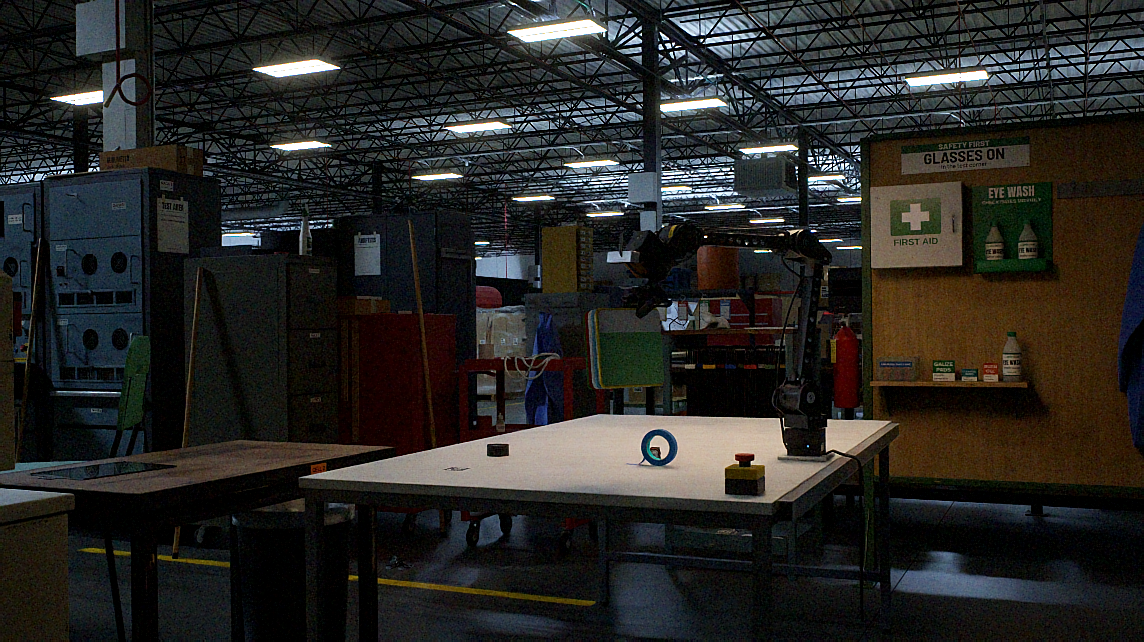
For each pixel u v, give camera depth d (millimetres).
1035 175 4357
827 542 5433
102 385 5699
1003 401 4413
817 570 3903
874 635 3800
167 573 4916
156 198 5602
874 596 4344
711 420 3939
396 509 5720
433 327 5866
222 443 3650
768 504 2097
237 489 2826
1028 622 3941
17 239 5973
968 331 4469
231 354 5329
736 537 4721
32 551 1540
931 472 4534
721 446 3085
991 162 4425
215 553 5347
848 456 2745
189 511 2724
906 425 4577
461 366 5439
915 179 4555
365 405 5801
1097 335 4264
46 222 5882
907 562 4955
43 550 1557
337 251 7616
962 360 4479
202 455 3302
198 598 4447
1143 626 3871
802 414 2827
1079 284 4290
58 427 5856
